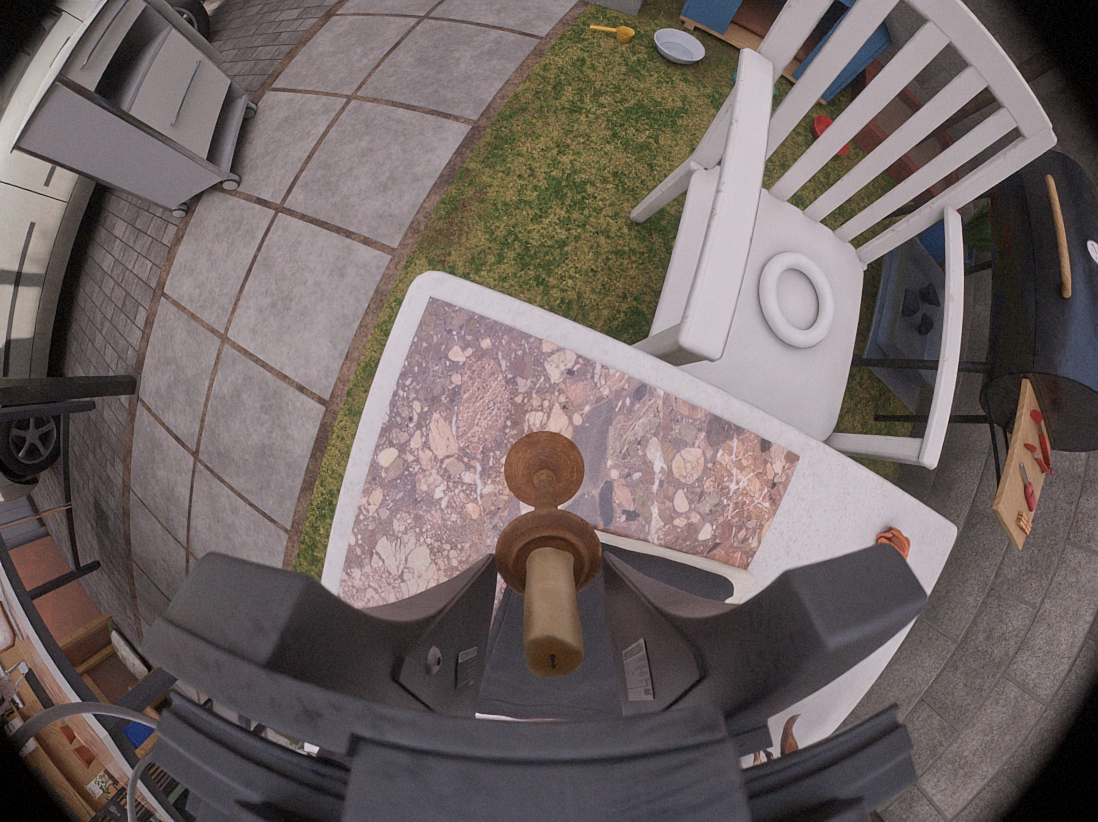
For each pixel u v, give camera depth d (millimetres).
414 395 261
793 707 287
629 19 875
